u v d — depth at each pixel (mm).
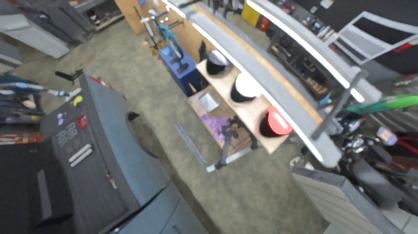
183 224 1120
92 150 1459
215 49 783
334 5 1867
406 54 1640
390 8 1546
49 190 1180
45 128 1569
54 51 2957
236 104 871
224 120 1604
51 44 2819
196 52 1586
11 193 1111
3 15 2515
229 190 2144
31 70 3015
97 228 1195
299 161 2281
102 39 3337
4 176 1139
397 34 1603
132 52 3113
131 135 1442
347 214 1327
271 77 508
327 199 1545
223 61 788
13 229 1034
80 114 1670
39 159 1377
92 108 1130
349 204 1196
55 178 1284
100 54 3137
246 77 713
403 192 1459
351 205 1178
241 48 556
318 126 439
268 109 744
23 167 1241
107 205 1283
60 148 1485
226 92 947
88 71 2959
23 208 1106
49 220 1121
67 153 1460
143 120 2536
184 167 2265
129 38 3294
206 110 1659
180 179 2200
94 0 2715
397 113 1724
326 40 1995
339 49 2080
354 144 1332
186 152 2348
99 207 1270
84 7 2696
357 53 1983
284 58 2808
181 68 1843
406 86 1533
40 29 2632
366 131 1711
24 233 1052
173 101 2664
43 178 1206
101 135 1047
